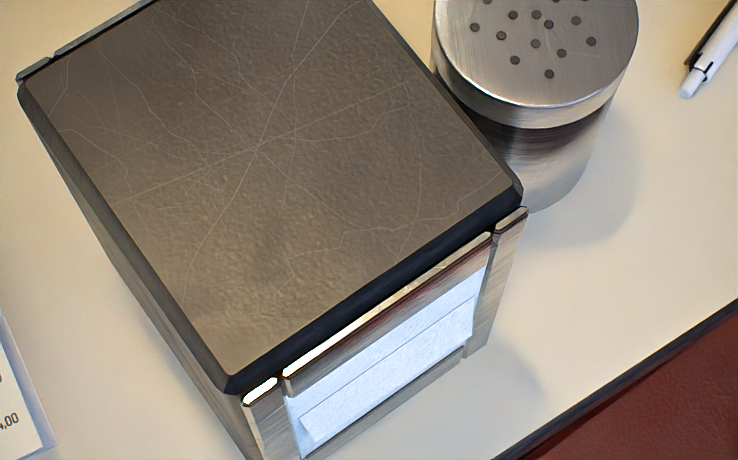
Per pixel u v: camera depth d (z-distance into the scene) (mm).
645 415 760
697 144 523
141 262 346
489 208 352
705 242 508
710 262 505
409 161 355
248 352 335
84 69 364
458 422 481
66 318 494
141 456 475
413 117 360
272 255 344
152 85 362
